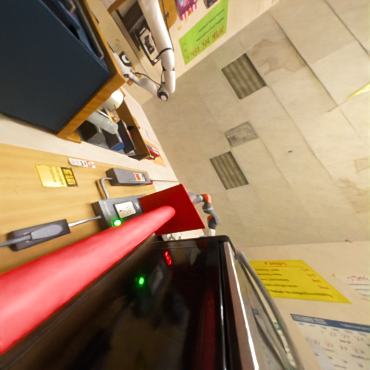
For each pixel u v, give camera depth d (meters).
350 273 1.186
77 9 0.434
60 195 0.548
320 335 0.835
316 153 1.639
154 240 0.717
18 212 0.416
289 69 1.686
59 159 0.618
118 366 0.177
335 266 1.300
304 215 1.747
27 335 0.335
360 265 1.236
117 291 0.343
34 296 0.108
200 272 0.325
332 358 0.729
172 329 0.205
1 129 0.487
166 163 2.398
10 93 0.422
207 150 2.235
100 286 0.390
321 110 1.586
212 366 0.151
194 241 0.530
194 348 0.173
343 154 1.539
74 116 0.575
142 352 0.185
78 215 0.574
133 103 2.338
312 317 0.940
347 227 1.580
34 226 0.403
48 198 0.505
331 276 1.208
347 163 1.532
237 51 1.911
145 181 1.112
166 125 2.539
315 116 1.612
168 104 2.480
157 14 0.566
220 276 0.295
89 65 0.406
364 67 1.412
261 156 1.900
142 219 0.301
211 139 2.189
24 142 0.534
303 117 1.663
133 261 0.503
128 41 1.642
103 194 0.752
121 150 1.171
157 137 2.655
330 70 1.524
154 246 0.603
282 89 1.730
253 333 0.191
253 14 1.728
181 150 2.448
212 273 0.309
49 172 0.550
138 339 0.205
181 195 0.467
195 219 0.452
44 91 0.444
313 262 1.425
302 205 1.745
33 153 0.533
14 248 0.360
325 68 1.540
